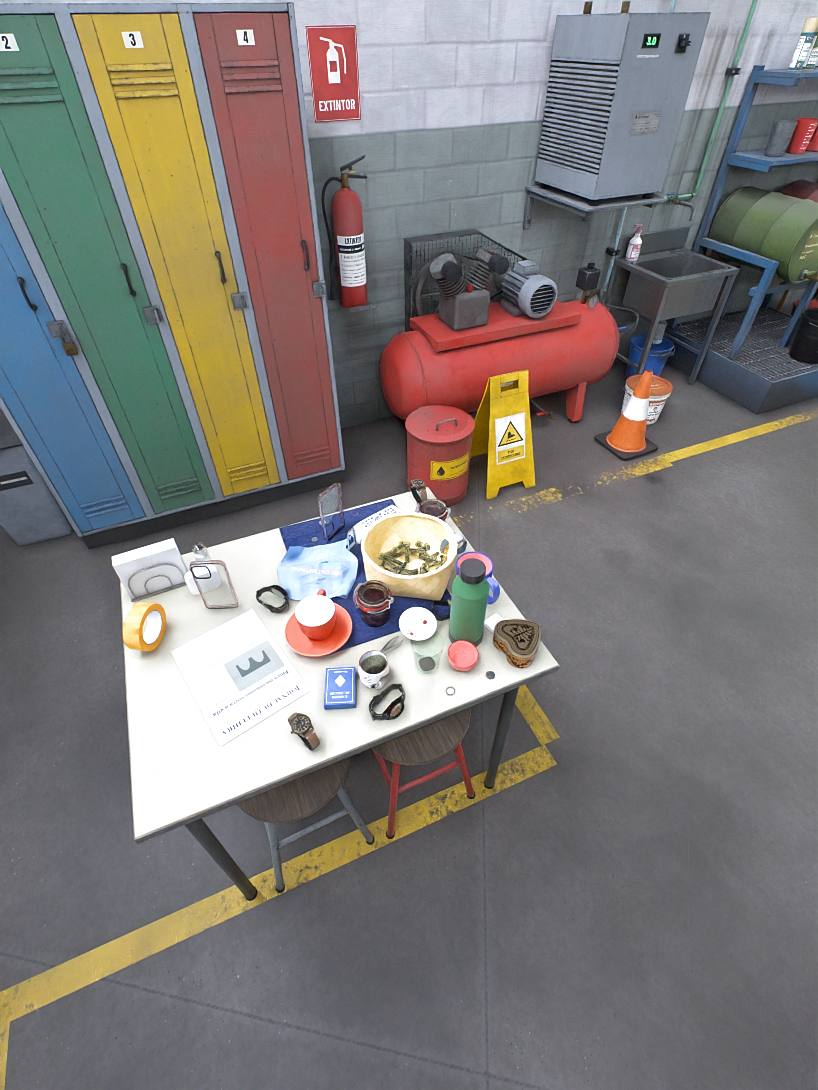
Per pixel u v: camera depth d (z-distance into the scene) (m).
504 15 2.299
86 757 1.831
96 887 1.553
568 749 1.832
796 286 3.286
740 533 2.593
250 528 2.658
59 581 2.417
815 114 3.214
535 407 3.463
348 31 2.128
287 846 1.625
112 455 2.297
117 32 1.522
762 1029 1.319
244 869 1.582
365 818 1.680
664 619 2.225
